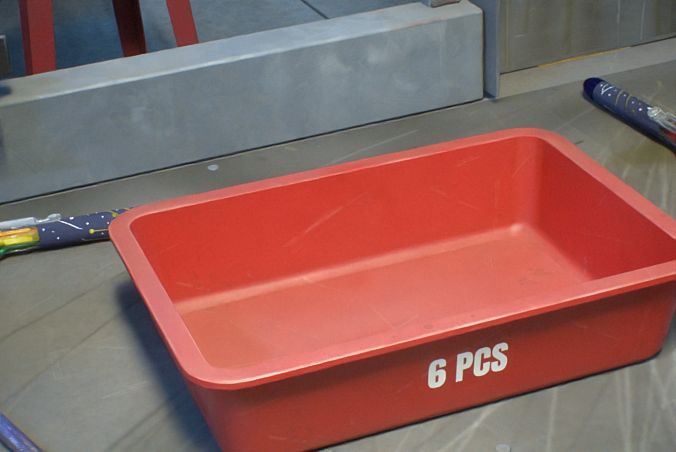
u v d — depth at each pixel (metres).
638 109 0.969
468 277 0.804
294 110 0.976
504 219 0.846
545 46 1.088
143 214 0.765
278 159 0.963
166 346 0.746
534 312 0.663
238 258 0.793
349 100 0.990
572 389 0.709
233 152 0.972
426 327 0.651
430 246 0.832
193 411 0.708
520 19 1.069
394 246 0.826
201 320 0.776
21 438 0.677
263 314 0.779
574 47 1.099
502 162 0.834
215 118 0.955
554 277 0.799
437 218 0.830
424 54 0.999
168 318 0.668
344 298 0.790
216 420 0.652
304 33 0.976
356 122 1.000
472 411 0.697
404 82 1.002
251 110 0.963
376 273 0.813
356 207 0.809
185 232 0.777
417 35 0.990
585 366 0.709
